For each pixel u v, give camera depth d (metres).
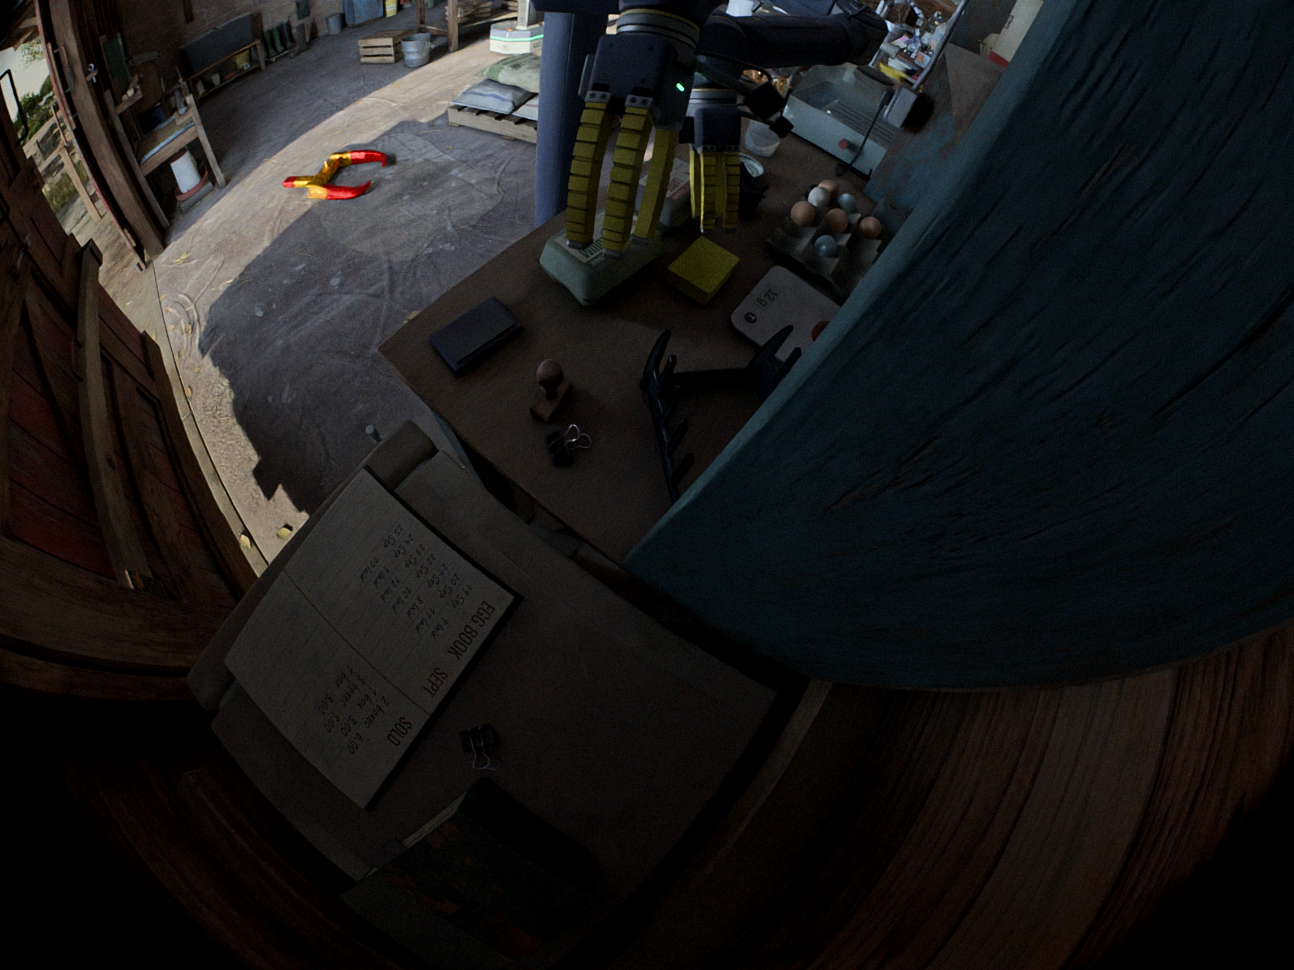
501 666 0.306
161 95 1.133
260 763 0.155
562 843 0.201
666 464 0.435
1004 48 0.198
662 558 0.273
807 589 0.174
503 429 0.433
